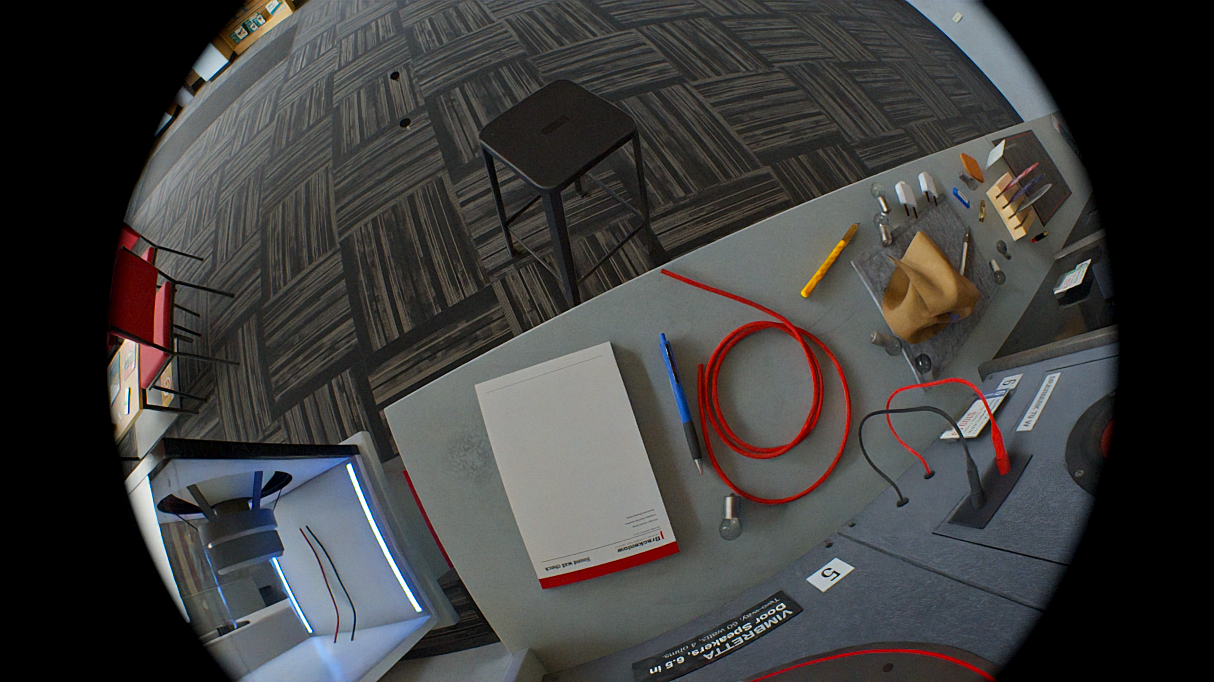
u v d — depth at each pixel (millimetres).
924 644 115
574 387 368
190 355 978
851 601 203
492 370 380
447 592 1126
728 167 1450
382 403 1268
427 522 773
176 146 1844
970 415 288
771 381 375
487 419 362
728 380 376
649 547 336
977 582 124
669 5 1751
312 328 1332
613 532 340
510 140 731
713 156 1462
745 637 235
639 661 266
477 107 1546
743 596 305
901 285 389
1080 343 186
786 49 1665
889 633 145
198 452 230
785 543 341
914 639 125
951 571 151
